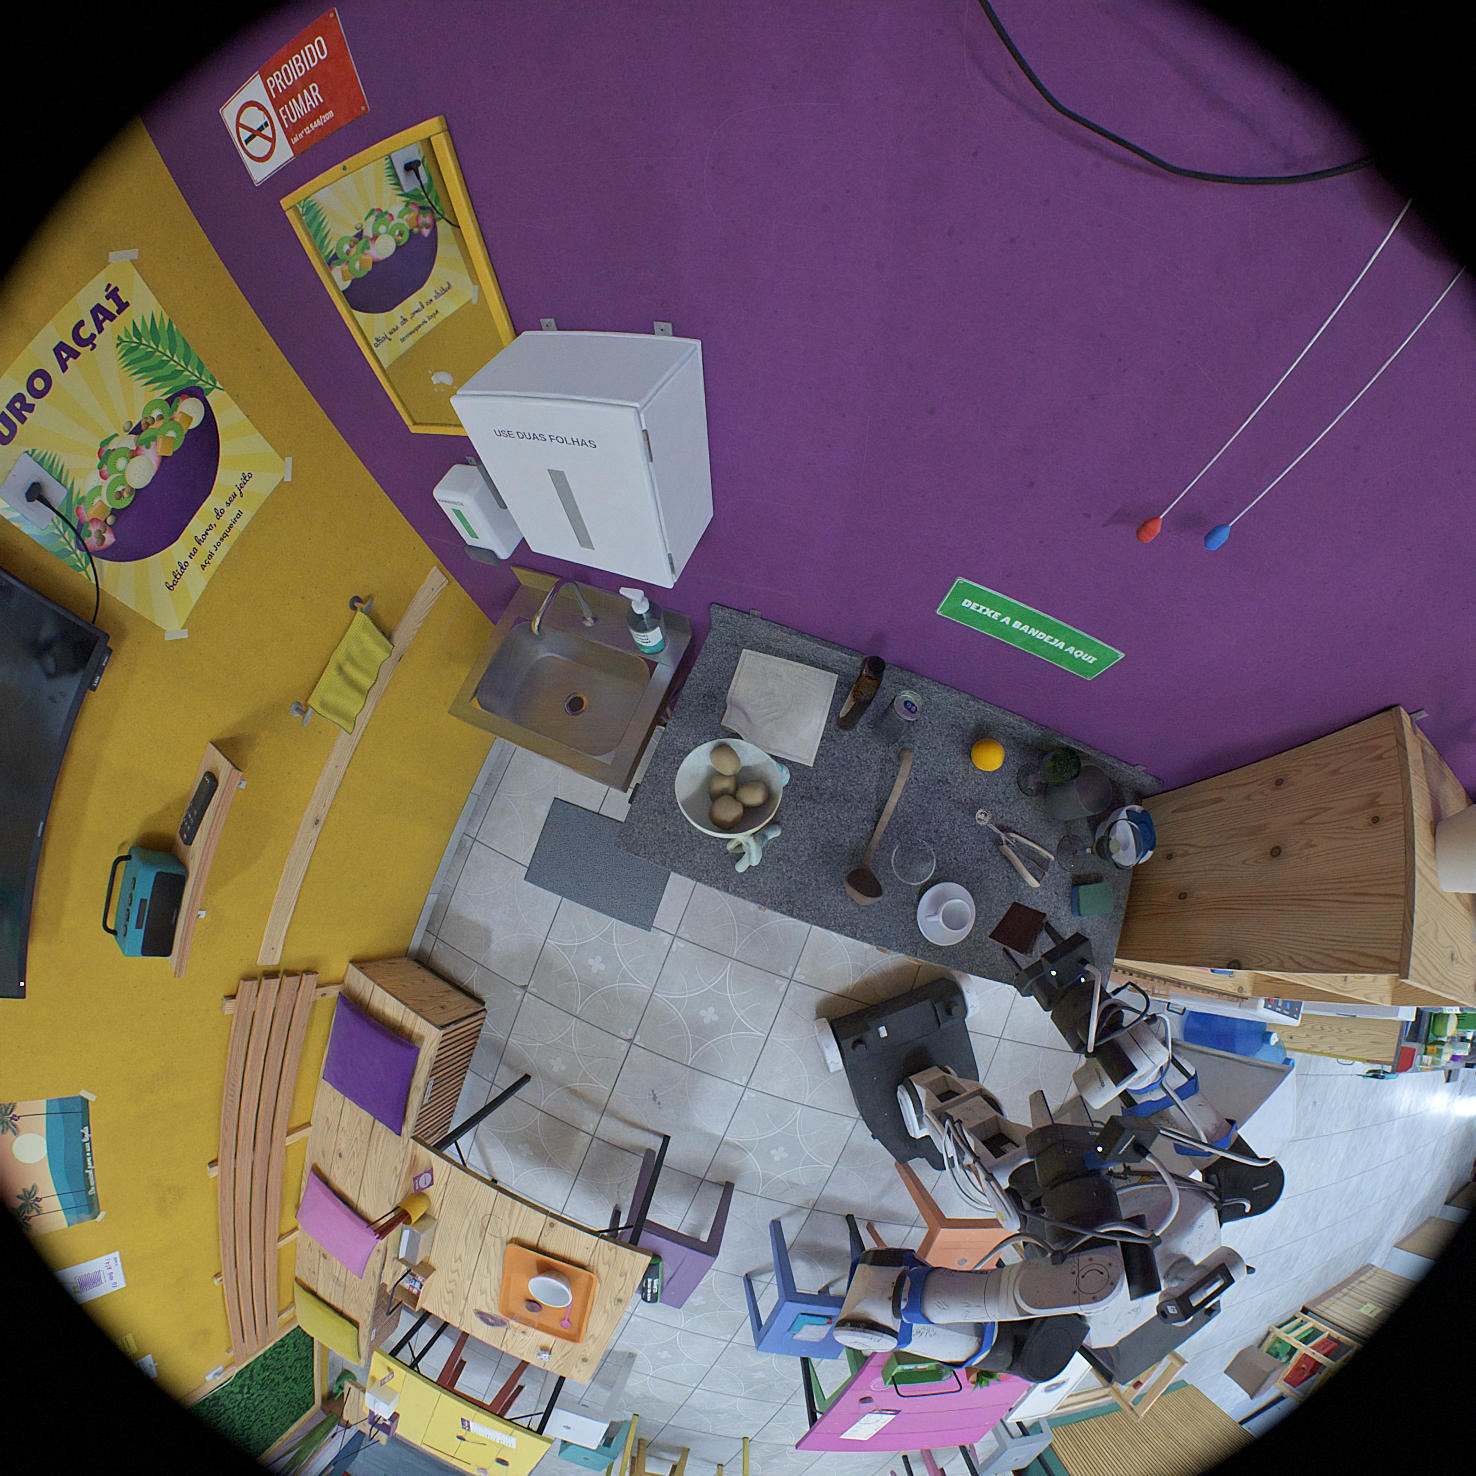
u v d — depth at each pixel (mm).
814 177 224
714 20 98
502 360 421
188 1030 599
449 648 1418
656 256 330
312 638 887
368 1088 1041
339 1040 1084
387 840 1371
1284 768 530
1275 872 493
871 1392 551
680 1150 1445
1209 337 193
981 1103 952
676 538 600
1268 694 475
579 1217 1325
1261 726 535
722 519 709
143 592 432
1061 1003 518
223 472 507
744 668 984
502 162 227
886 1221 1318
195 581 539
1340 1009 877
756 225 280
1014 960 626
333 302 395
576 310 409
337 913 1181
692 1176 1408
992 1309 233
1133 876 886
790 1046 1579
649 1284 880
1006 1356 230
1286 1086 740
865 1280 333
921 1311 265
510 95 156
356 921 1277
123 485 318
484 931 1699
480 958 1665
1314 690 406
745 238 295
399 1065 1085
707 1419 870
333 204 231
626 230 305
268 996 866
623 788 1018
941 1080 1211
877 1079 1388
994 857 866
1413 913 208
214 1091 645
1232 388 215
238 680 711
